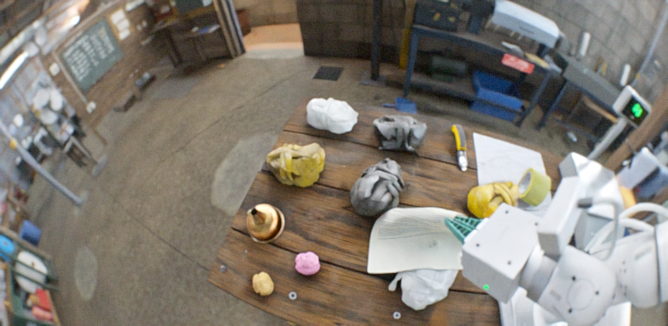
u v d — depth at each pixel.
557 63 1.204
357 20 2.060
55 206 1.522
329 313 0.407
